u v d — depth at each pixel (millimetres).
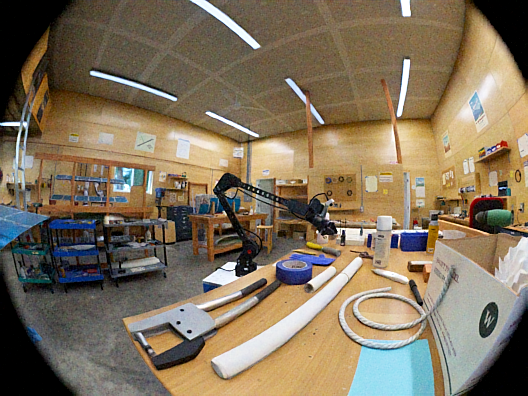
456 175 2359
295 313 289
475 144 1421
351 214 2989
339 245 969
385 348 171
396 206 2542
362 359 167
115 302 1157
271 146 6490
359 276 512
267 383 145
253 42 2020
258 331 274
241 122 5343
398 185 2532
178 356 159
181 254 3339
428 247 589
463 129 1744
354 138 4862
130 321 214
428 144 3560
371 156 4582
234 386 134
